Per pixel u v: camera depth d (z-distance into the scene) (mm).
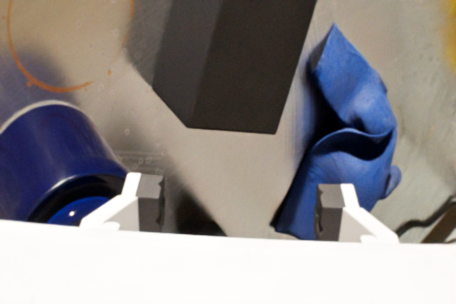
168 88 421
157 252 171
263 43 409
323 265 168
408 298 157
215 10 377
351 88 549
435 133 722
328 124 585
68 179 330
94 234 177
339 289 160
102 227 194
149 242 175
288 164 575
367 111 527
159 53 436
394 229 760
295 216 614
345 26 540
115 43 411
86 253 169
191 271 165
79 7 384
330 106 548
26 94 387
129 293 157
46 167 343
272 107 440
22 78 381
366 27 558
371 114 526
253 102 427
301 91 542
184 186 508
